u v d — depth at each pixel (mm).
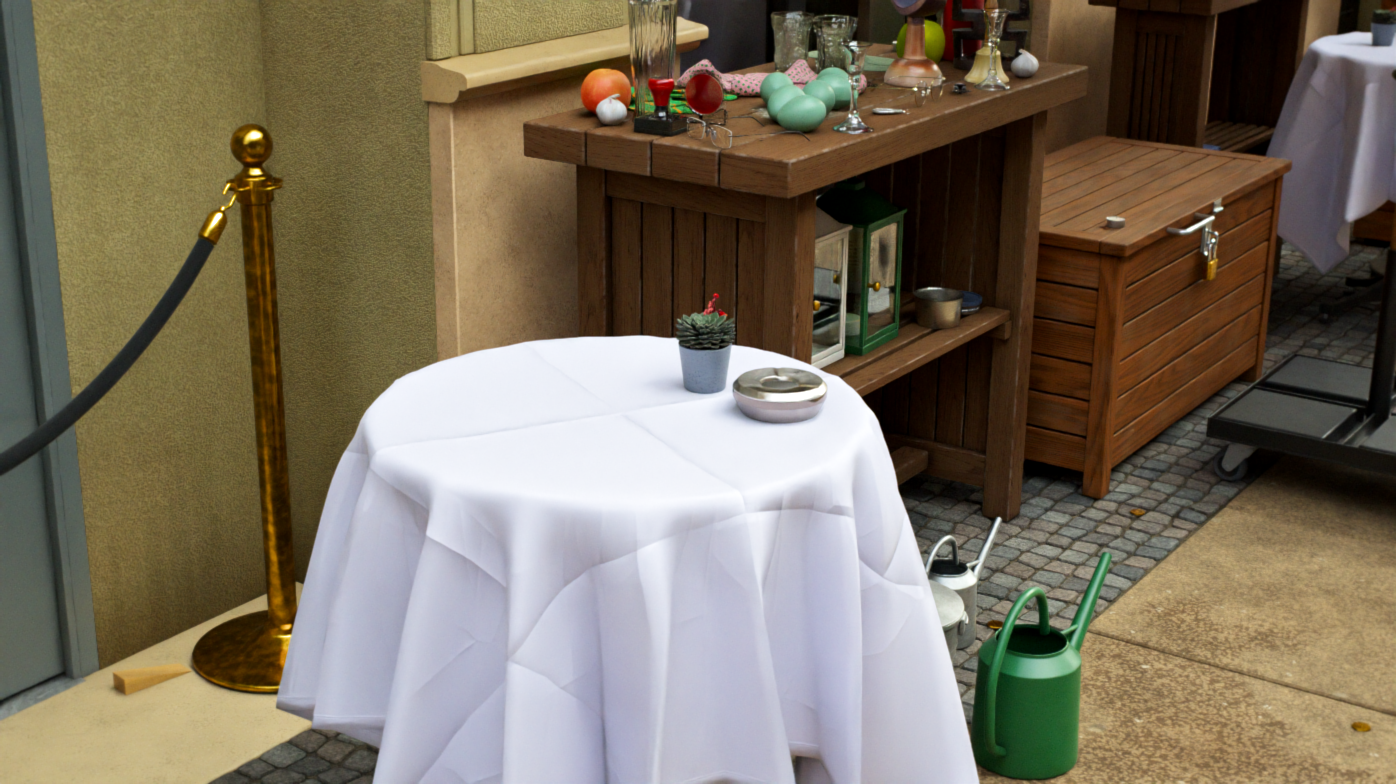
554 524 2102
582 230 3299
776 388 2437
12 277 3049
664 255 3236
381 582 2265
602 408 2395
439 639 2182
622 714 2197
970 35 3701
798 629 2276
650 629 2088
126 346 2943
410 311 3316
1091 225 4064
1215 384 4607
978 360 3943
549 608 2138
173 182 3248
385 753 2181
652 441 2285
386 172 3261
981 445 3992
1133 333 4089
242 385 3469
